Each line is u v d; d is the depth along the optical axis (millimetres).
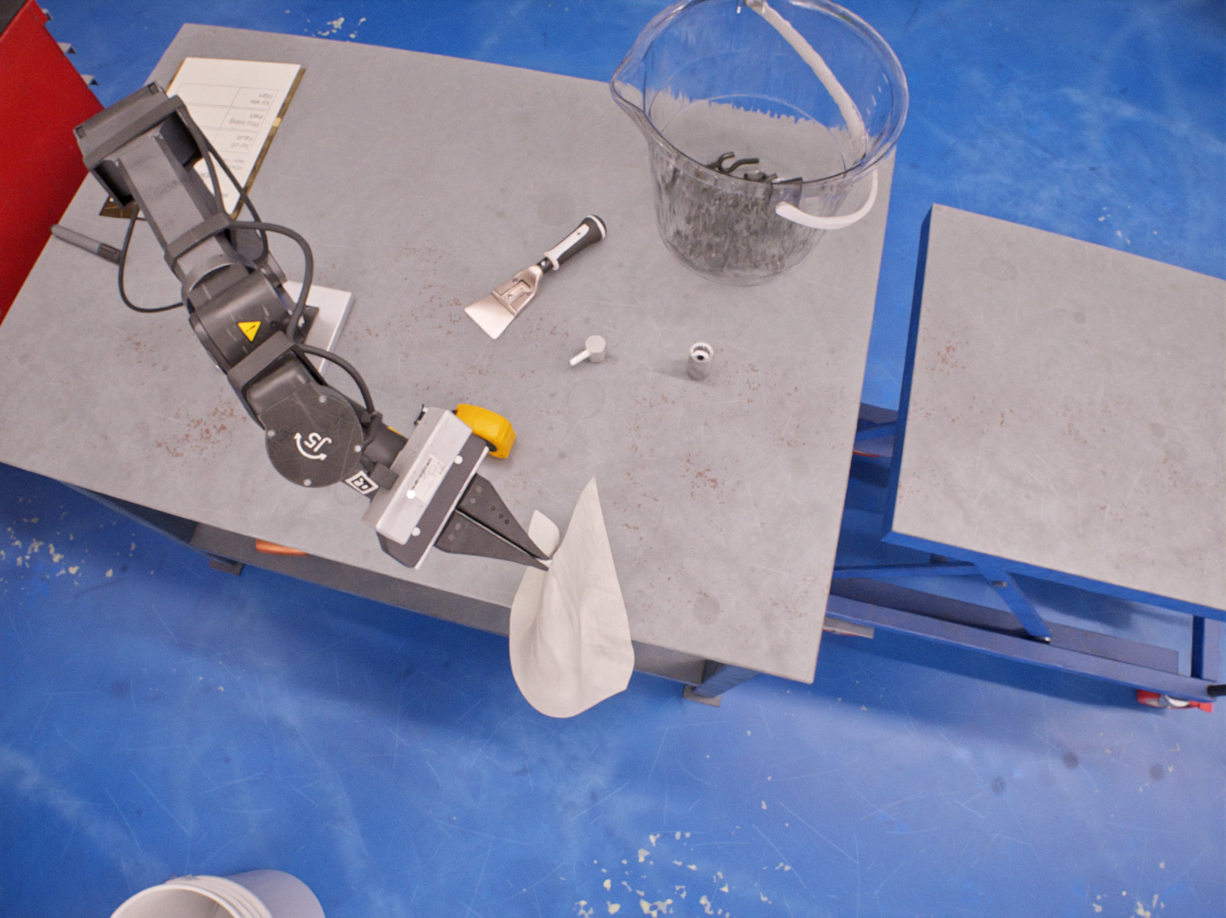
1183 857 1510
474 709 1633
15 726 1608
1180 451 969
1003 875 1511
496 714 1630
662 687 1648
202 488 956
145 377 1010
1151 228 2049
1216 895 1480
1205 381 1004
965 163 2116
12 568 1732
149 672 1654
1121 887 1495
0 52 1053
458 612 1483
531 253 1069
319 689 1646
